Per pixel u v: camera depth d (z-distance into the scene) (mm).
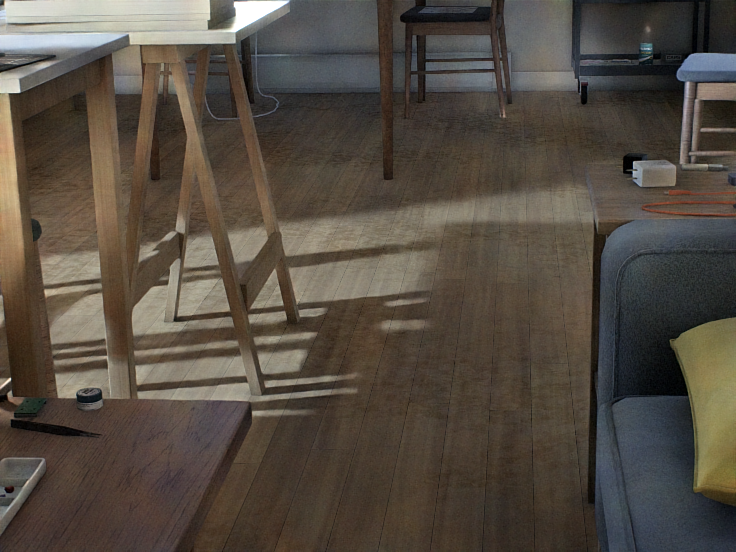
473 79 6761
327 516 2307
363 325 3291
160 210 4502
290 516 2310
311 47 6868
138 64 6983
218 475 1489
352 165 5138
